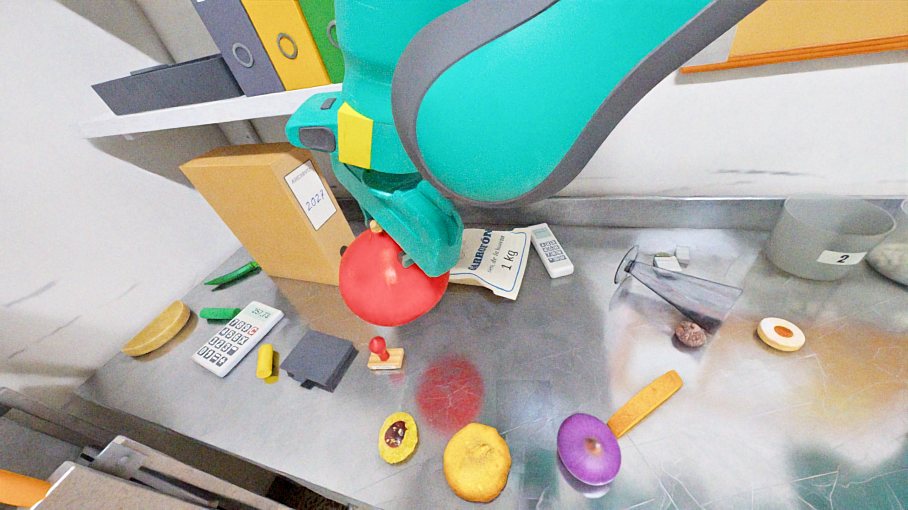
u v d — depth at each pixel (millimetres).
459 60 116
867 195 558
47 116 613
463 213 832
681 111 573
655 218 689
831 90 498
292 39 382
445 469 410
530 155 128
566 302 591
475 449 418
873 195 555
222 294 802
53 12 616
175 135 815
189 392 588
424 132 133
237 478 1003
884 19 427
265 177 565
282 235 676
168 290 811
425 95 126
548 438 425
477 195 148
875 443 362
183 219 838
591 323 547
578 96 115
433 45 121
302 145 261
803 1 437
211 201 677
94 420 688
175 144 815
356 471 436
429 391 505
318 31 368
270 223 660
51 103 617
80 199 658
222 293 805
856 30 441
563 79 112
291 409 525
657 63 109
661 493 362
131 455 419
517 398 472
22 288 590
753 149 581
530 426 440
